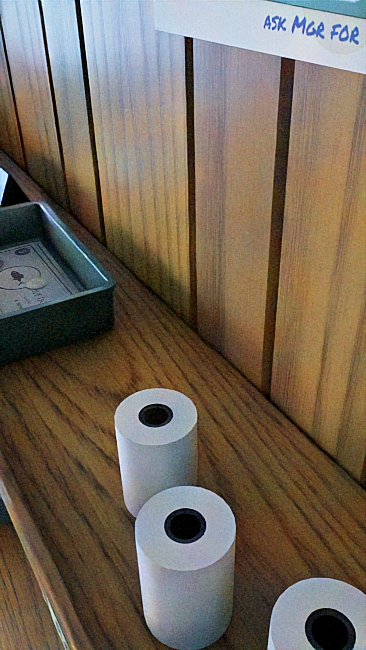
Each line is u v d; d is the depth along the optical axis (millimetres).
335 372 319
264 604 271
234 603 272
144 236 485
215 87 334
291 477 331
